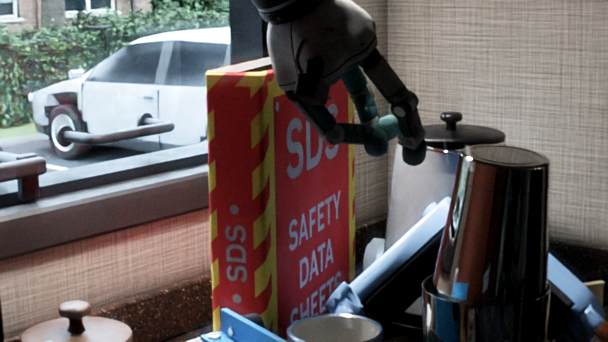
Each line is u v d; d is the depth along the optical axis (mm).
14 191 1019
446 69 1381
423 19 1396
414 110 850
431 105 1403
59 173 1110
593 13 1236
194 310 1152
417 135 860
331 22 821
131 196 1085
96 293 1068
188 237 1166
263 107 894
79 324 874
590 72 1248
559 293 909
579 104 1262
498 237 683
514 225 682
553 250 1284
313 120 861
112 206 1065
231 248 918
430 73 1398
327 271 1064
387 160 1457
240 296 921
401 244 949
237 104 899
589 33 1243
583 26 1247
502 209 681
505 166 679
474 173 689
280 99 930
